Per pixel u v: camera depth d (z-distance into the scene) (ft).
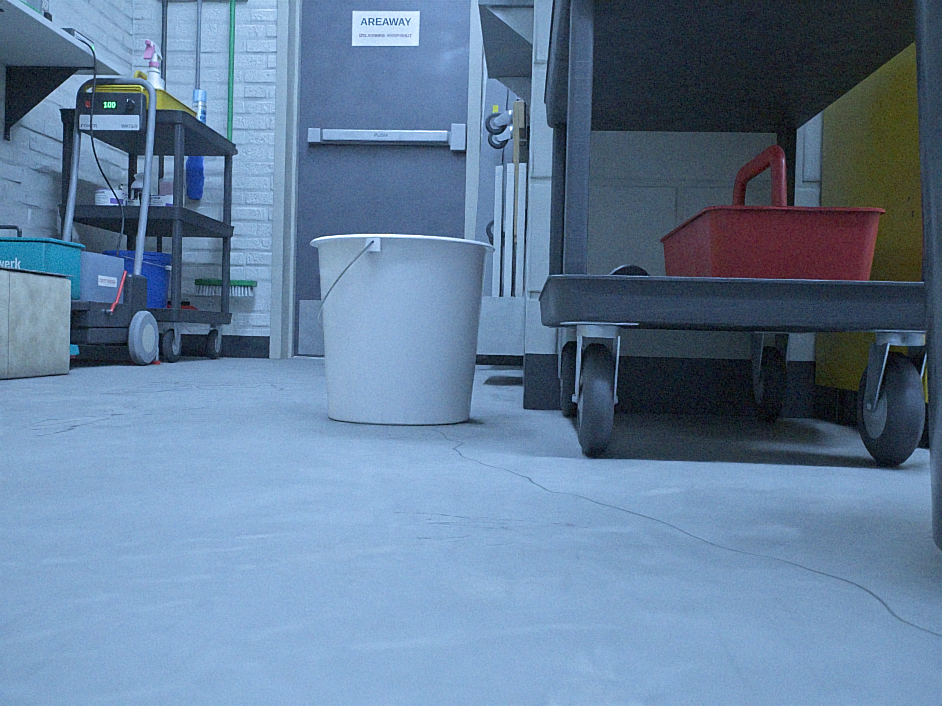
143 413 4.335
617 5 3.125
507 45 8.263
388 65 13.325
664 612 1.392
